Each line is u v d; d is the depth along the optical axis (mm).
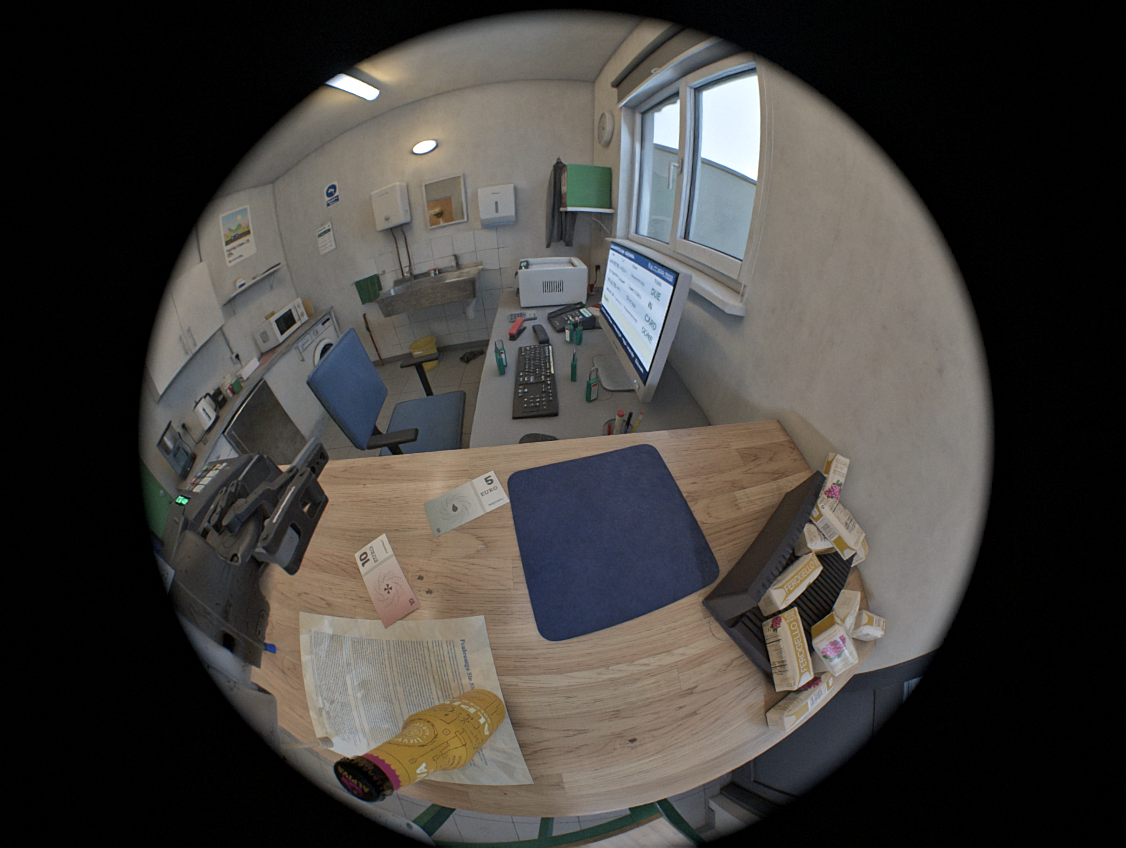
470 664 212
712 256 645
